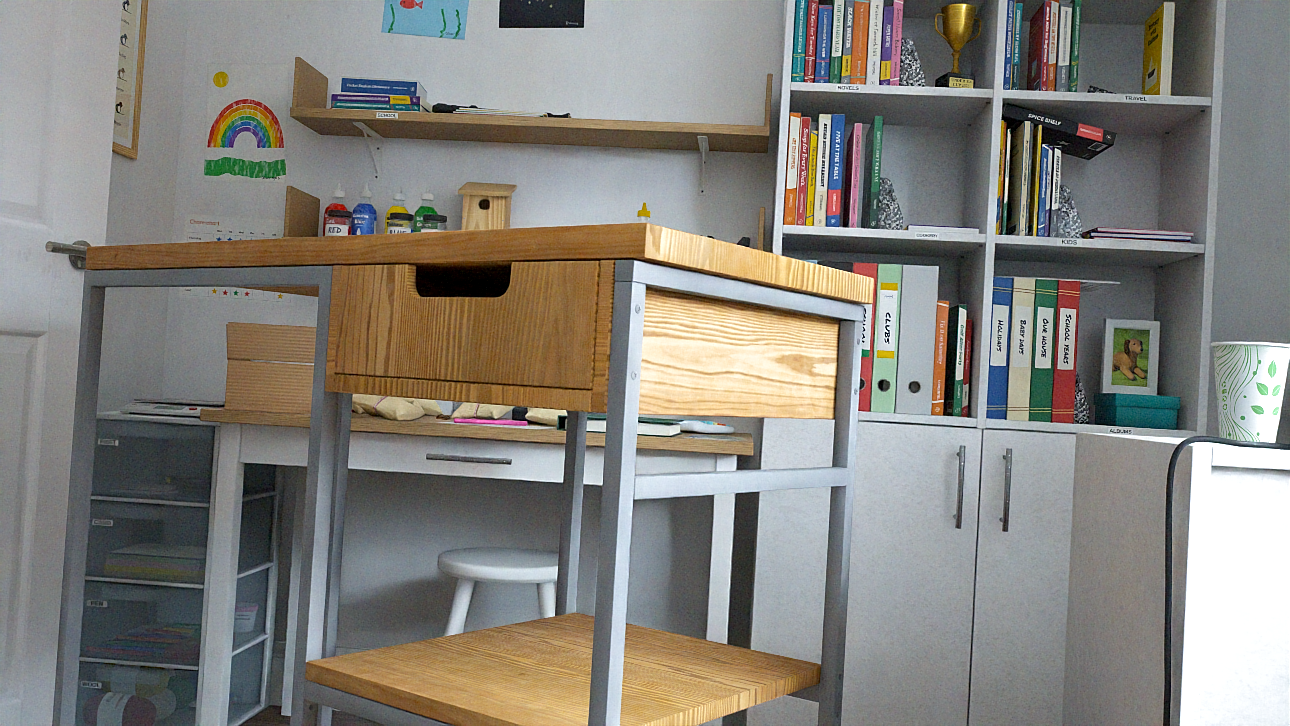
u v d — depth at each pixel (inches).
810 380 58.79
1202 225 96.91
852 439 60.56
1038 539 95.63
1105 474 54.38
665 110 112.63
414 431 91.67
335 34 115.57
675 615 111.11
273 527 112.46
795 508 97.33
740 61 112.17
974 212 103.44
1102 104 98.04
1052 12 99.23
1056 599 95.38
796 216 100.50
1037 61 99.90
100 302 69.53
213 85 116.42
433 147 114.41
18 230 78.11
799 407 57.99
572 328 46.88
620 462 45.22
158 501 99.41
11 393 78.28
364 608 113.61
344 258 55.61
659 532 111.47
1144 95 96.89
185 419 99.45
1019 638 95.53
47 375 80.86
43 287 80.21
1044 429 96.60
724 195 111.92
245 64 116.21
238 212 115.85
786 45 99.31
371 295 54.14
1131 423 97.75
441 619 112.96
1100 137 98.72
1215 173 96.08
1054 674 95.21
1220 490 44.32
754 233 111.57
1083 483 57.77
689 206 112.16
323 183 115.22
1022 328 98.15
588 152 113.13
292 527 114.44
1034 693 95.30
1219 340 107.75
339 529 84.10
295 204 108.94
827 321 60.00
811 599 97.00
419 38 114.85
